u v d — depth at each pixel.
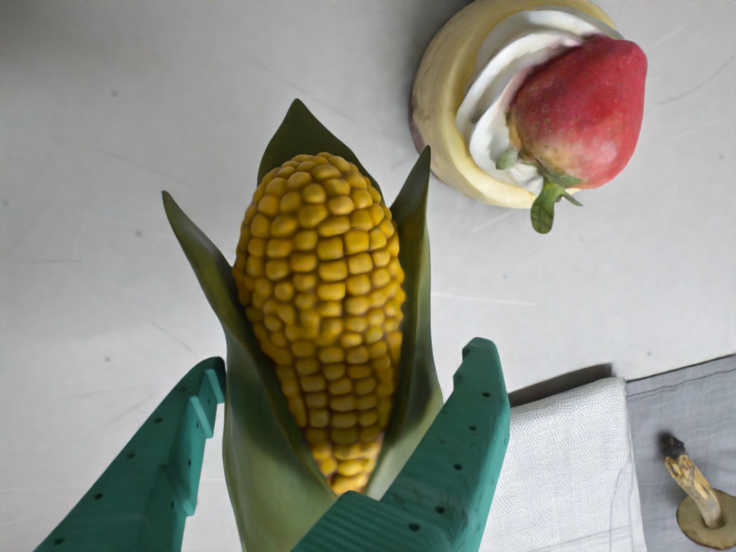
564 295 0.266
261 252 0.115
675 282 0.276
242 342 0.114
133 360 0.237
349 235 0.113
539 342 0.272
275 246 0.113
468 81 0.186
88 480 0.251
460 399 0.116
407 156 0.230
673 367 0.294
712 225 0.269
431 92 0.196
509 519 0.294
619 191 0.253
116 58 0.198
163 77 0.203
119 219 0.216
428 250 0.124
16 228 0.211
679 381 0.296
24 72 0.194
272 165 0.143
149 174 0.213
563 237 0.256
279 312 0.114
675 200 0.260
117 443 0.248
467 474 0.099
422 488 0.097
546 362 0.277
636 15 0.228
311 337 0.114
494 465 0.107
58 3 0.189
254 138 0.216
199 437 0.130
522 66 0.176
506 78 0.177
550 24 0.175
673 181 0.257
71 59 0.196
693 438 0.312
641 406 0.297
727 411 0.310
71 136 0.204
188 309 0.234
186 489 0.117
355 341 0.115
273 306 0.114
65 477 0.249
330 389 0.116
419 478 0.099
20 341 0.225
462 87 0.187
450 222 0.243
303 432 0.119
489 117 0.181
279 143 0.143
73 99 0.200
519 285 0.260
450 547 0.086
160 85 0.204
